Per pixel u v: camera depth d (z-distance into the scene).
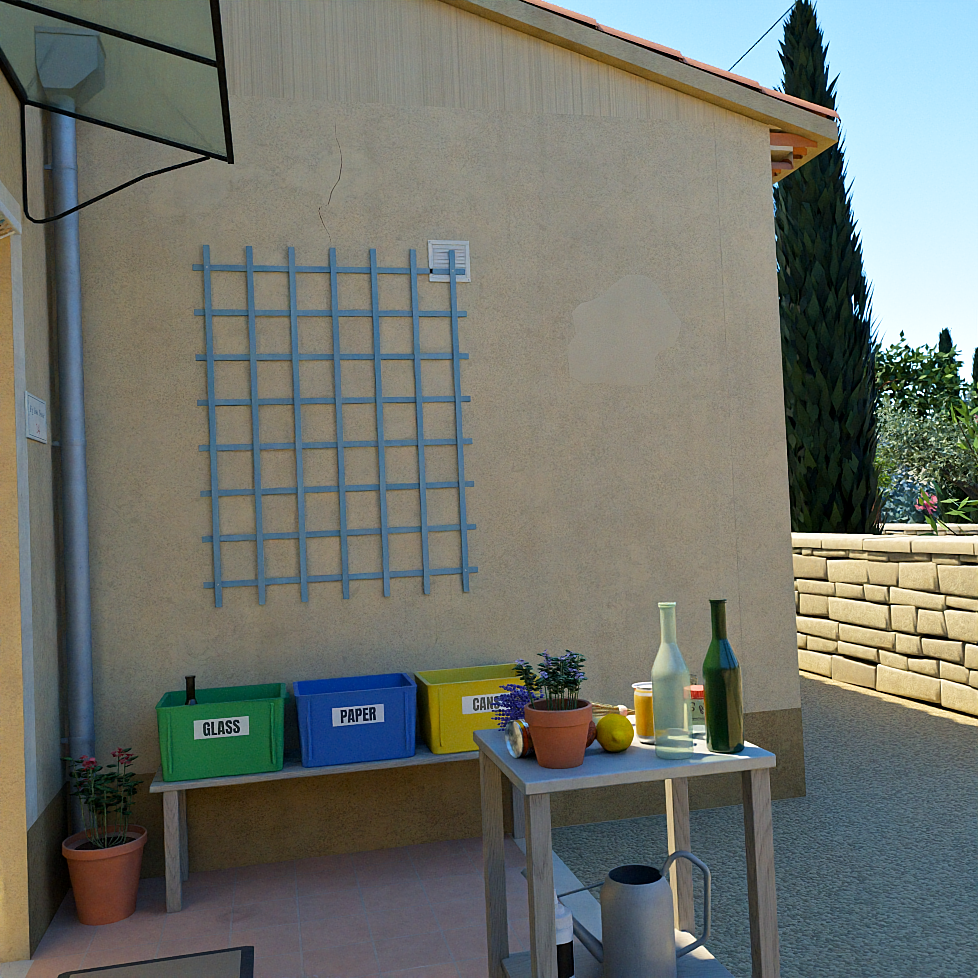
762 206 3.949
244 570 3.410
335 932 2.791
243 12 3.494
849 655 6.198
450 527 3.581
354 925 2.833
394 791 3.498
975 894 2.868
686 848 2.179
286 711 3.422
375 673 3.501
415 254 3.587
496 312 3.666
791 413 8.881
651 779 1.755
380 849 3.473
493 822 2.079
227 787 3.364
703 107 3.906
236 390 3.431
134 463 3.340
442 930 2.772
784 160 4.070
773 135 3.974
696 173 3.886
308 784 3.428
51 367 3.248
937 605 5.350
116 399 3.336
